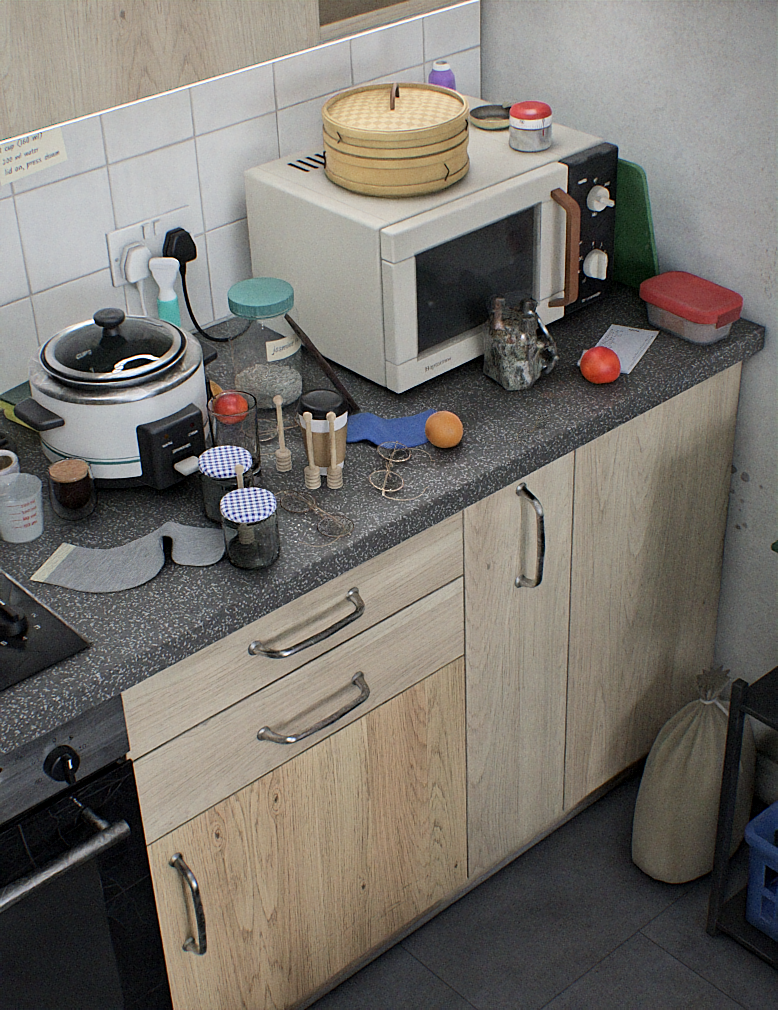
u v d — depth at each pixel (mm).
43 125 1802
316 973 2389
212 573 1952
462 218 2219
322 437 2083
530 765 2563
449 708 2347
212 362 2407
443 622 2253
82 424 2032
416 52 2575
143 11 1830
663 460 2468
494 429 2214
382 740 2267
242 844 2148
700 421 2495
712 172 2406
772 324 2435
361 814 2305
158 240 2368
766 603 2682
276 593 1937
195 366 2074
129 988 2074
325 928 2358
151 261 2330
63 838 1882
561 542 2371
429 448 2178
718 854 2513
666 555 2587
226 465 1996
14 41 1737
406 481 2110
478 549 2240
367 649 2162
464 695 2360
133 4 1817
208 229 2434
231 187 2432
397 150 2189
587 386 2306
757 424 2538
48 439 2087
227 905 2179
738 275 2447
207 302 2490
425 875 2483
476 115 2491
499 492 2220
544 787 2619
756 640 2736
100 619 1882
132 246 2328
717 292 2415
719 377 2482
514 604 2353
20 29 1736
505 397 2288
